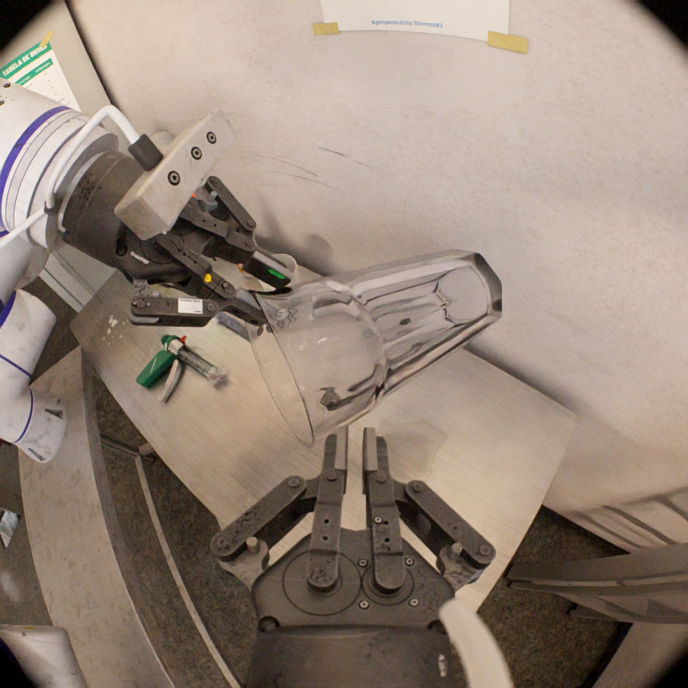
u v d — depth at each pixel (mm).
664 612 427
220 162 633
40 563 481
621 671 547
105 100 587
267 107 429
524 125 252
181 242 200
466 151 323
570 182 267
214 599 1111
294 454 545
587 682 652
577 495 828
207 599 1111
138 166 170
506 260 416
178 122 580
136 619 434
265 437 564
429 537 147
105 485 618
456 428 533
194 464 552
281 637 78
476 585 406
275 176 574
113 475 1421
